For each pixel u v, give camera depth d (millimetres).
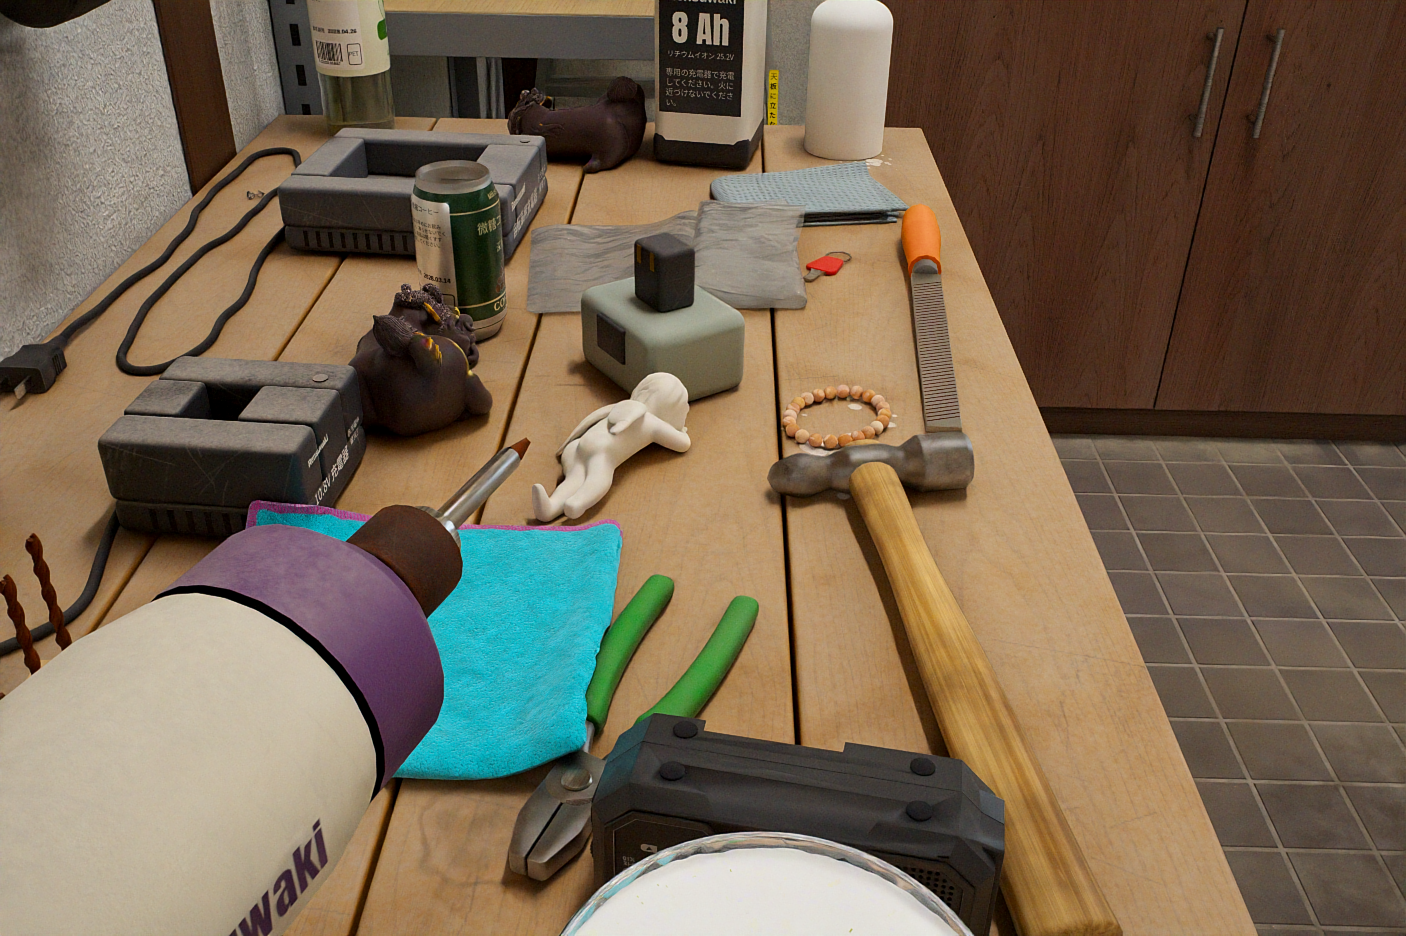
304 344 797
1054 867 421
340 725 208
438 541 260
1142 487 2281
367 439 699
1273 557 2103
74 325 789
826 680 536
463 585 572
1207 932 430
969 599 585
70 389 742
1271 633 1934
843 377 770
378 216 896
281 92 1243
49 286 821
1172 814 475
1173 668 1861
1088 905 409
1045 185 2137
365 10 1091
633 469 677
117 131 909
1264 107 2018
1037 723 516
